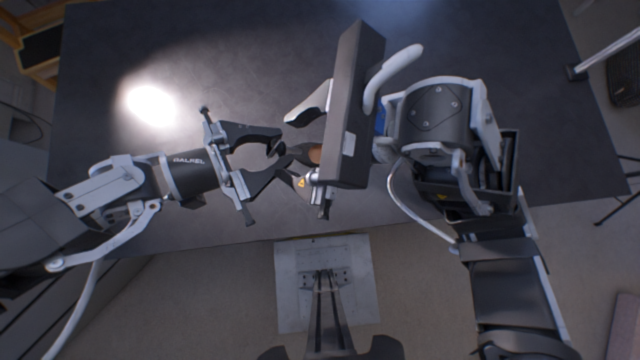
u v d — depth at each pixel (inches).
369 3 31.42
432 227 14.14
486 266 10.33
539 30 30.66
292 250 34.17
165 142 27.48
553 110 28.43
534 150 27.42
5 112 52.39
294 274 33.52
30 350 39.55
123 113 28.19
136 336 48.62
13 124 57.78
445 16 31.05
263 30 30.54
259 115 28.19
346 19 30.91
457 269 51.40
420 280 50.93
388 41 30.27
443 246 52.35
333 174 6.17
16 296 8.29
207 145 12.04
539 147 27.49
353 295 32.62
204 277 50.92
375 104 6.88
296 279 33.38
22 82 56.97
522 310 8.19
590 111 28.42
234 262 51.55
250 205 26.06
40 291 32.33
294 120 12.21
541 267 9.37
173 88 28.86
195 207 13.82
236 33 30.44
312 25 30.72
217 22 30.77
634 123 58.30
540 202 26.22
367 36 6.79
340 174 6.09
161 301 49.95
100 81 29.02
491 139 6.83
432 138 6.47
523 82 29.16
